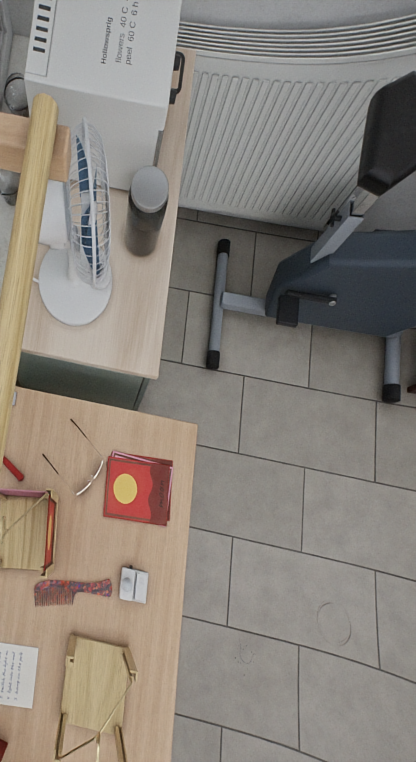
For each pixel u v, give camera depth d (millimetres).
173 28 1009
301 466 1933
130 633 1054
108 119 1033
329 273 1599
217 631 1814
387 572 1863
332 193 1784
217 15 1417
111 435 1136
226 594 1839
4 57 1503
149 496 1104
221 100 1518
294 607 1833
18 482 1113
